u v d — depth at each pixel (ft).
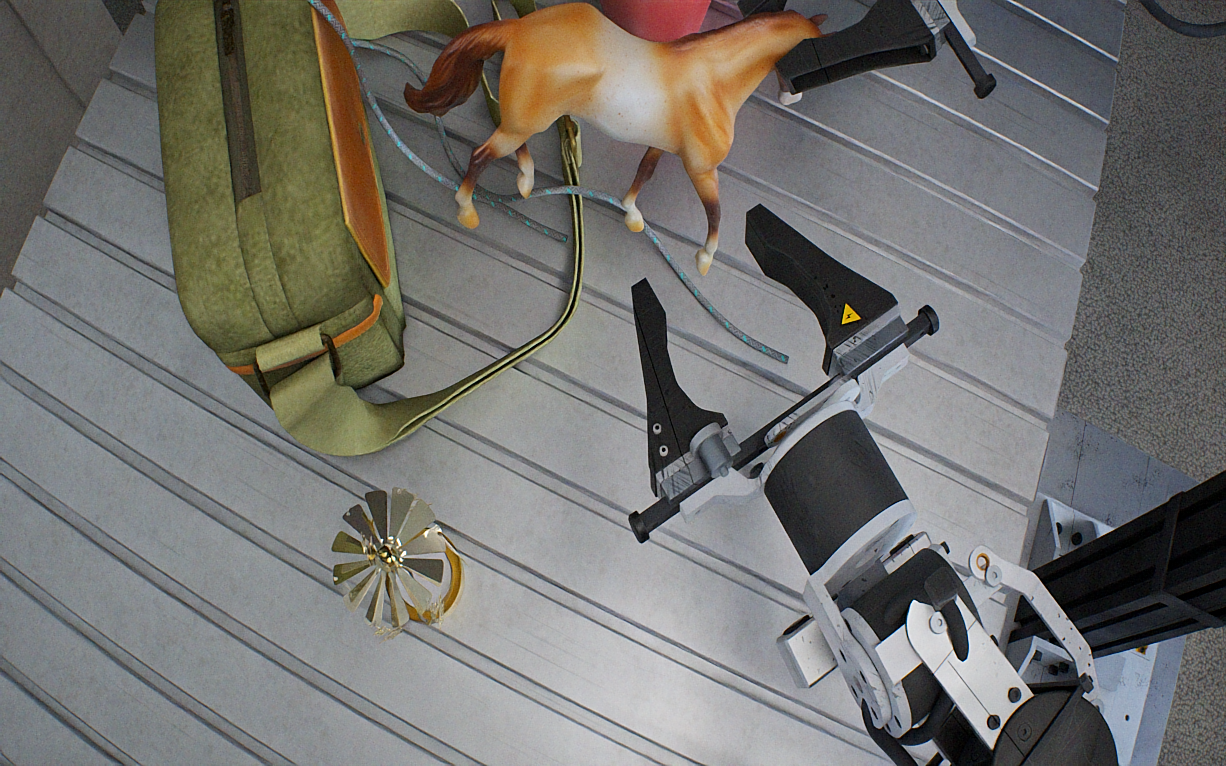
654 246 2.425
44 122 2.743
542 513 2.278
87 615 2.212
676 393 1.660
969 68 1.708
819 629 1.686
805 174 2.471
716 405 2.335
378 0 2.488
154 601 2.223
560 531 2.269
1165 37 5.428
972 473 2.300
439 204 2.452
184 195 1.799
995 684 1.390
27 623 2.204
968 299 2.398
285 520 2.272
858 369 1.674
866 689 1.479
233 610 2.222
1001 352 2.365
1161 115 5.298
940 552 1.517
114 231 2.443
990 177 2.474
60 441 2.312
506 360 2.227
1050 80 2.545
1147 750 3.003
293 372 2.073
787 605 2.268
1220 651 4.581
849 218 2.444
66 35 2.676
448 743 2.158
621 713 2.175
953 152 2.489
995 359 2.361
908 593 1.433
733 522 2.273
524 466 2.343
